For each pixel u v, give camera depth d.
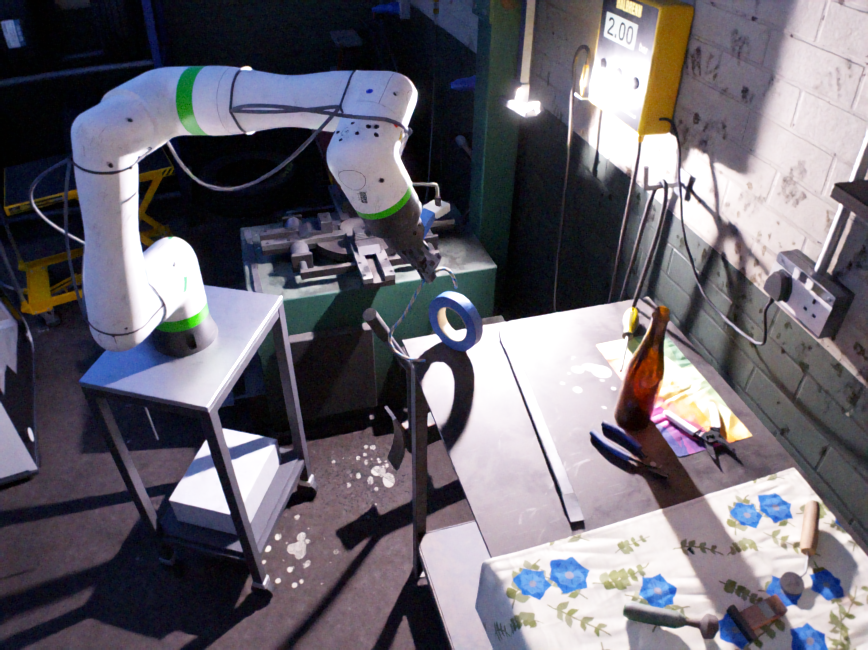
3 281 3.146
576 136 1.807
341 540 2.036
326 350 2.120
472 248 2.255
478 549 1.818
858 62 0.894
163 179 3.988
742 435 1.203
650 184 1.503
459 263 2.177
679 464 1.148
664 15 1.212
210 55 3.627
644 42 1.280
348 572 1.946
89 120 0.965
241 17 3.552
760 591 0.942
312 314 2.066
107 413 1.485
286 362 1.782
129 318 1.223
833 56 0.936
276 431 2.330
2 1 2.641
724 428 1.217
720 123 1.229
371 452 2.329
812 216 1.048
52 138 3.621
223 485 1.529
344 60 3.269
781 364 1.181
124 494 2.145
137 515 2.080
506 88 1.992
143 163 2.760
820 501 1.076
